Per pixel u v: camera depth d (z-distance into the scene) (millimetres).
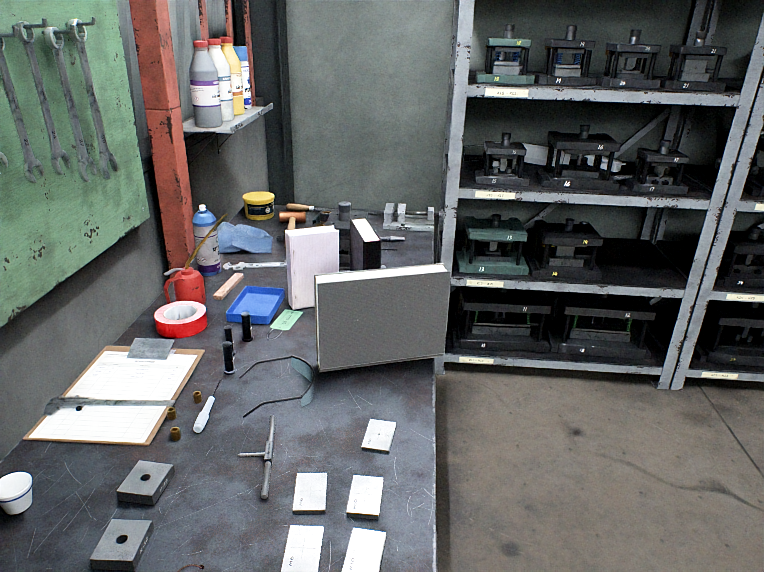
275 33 2696
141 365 1255
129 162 1497
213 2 2394
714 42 2647
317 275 1194
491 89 2182
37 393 1238
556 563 1826
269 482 964
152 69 1541
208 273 1681
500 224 2581
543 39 2695
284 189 3023
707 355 2680
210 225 1627
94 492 935
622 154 2895
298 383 1219
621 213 3026
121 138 1451
